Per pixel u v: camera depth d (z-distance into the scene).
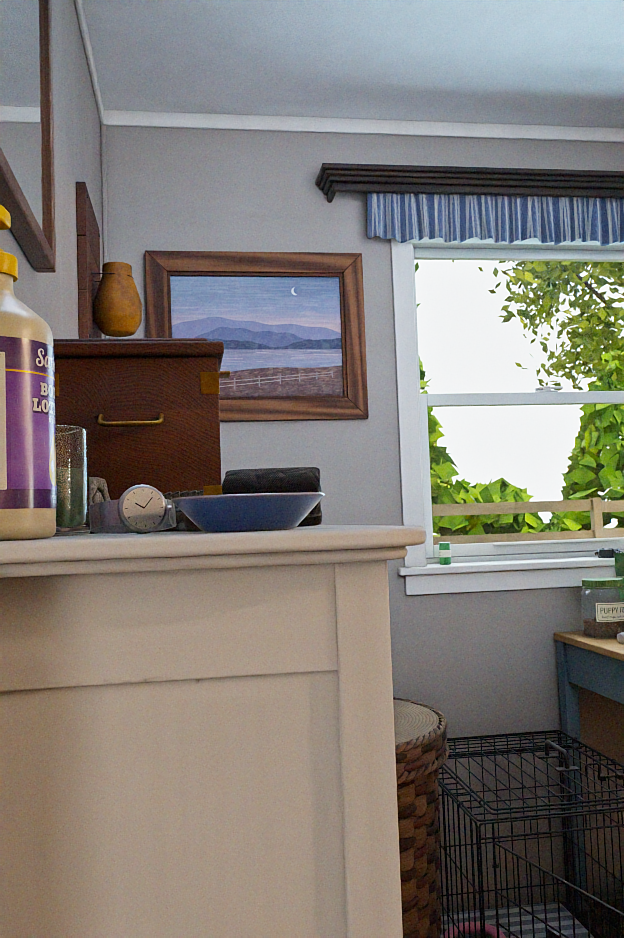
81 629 0.523
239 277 2.306
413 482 2.337
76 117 1.737
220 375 1.079
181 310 2.276
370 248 2.378
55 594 0.523
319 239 2.358
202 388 0.931
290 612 0.543
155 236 2.291
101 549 0.487
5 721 0.517
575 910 2.229
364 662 0.545
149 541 0.492
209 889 0.528
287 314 2.318
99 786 0.523
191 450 0.926
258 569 0.542
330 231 2.364
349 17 1.905
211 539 0.497
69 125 1.620
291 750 0.541
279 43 1.999
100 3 1.821
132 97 2.227
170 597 0.533
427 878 1.673
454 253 2.583
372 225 2.312
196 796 0.531
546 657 2.373
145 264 2.256
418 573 2.303
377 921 0.536
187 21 1.898
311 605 0.545
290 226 2.348
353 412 2.312
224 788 0.533
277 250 2.338
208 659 0.533
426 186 2.315
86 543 0.487
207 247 2.310
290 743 0.541
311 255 2.325
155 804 0.527
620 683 2.034
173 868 0.526
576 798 2.302
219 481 0.928
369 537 0.511
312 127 2.366
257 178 2.343
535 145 2.473
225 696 0.537
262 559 0.512
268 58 2.062
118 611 0.527
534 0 1.866
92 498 0.805
